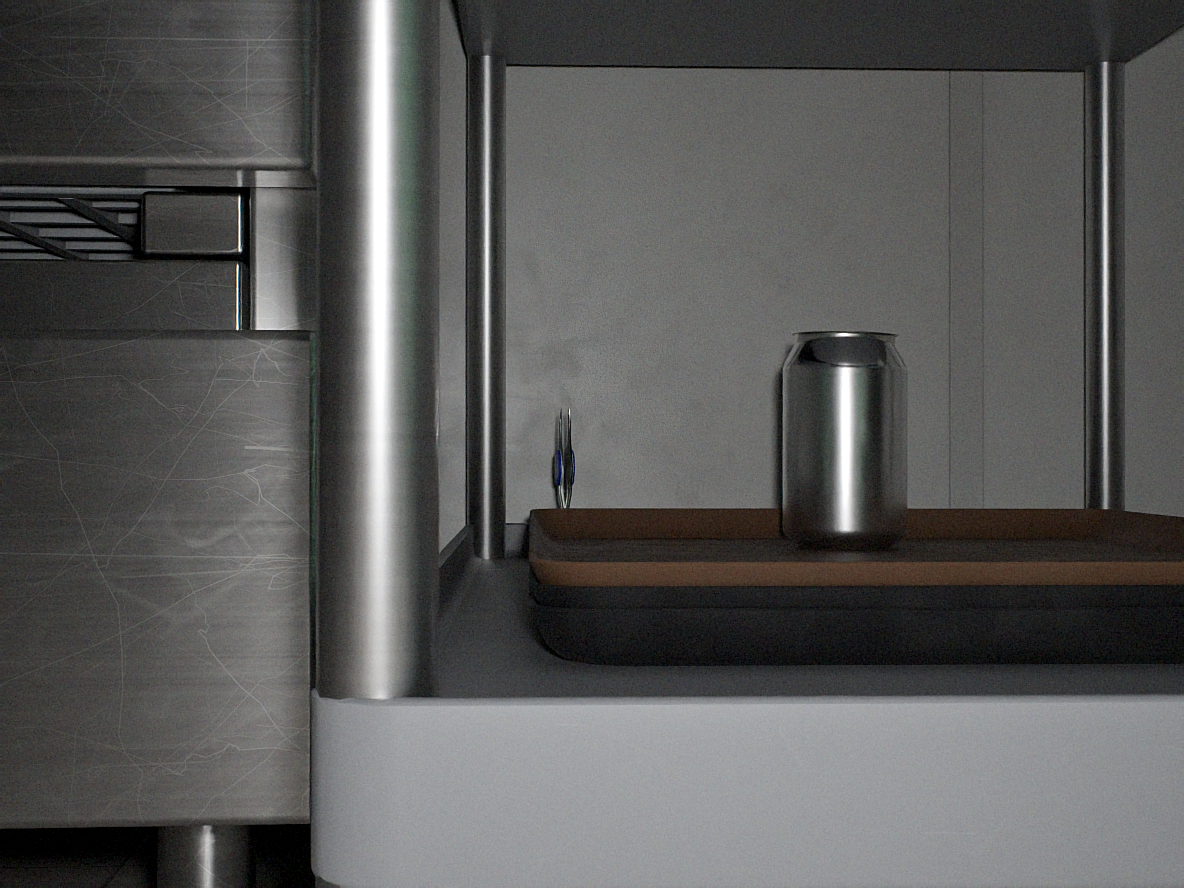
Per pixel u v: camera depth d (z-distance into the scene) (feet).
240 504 1.645
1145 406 3.721
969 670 1.666
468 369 3.370
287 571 1.648
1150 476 3.720
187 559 1.641
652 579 1.659
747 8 2.987
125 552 1.636
